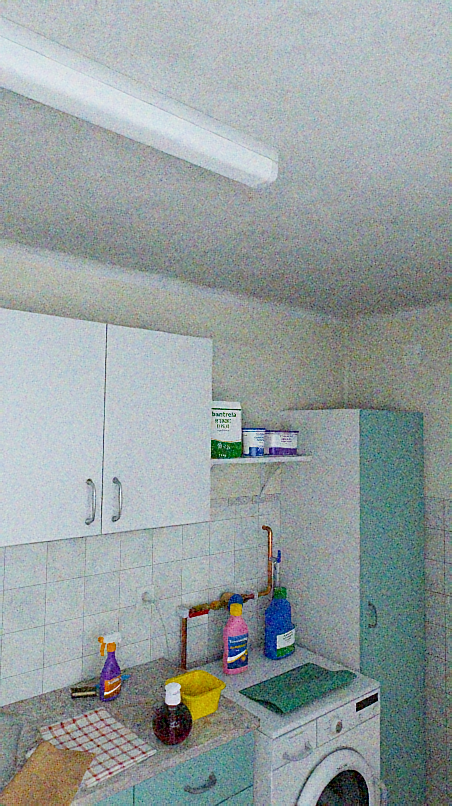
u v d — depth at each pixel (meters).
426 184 1.403
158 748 1.601
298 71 0.969
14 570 1.877
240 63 0.950
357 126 1.141
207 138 1.105
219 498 2.469
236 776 1.743
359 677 2.170
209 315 2.473
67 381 1.692
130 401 1.832
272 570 2.660
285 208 1.567
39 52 0.883
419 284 2.352
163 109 1.035
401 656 2.470
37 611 1.922
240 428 2.287
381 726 2.355
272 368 2.717
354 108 1.077
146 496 1.857
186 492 1.964
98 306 2.121
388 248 1.896
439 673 2.566
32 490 1.610
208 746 1.641
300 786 1.835
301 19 0.846
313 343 2.921
